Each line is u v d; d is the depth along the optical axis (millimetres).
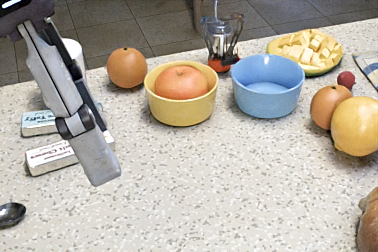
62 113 261
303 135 628
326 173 578
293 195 555
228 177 578
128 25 2789
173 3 2973
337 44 749
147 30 2742
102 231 523
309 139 623
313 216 532
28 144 627
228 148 614
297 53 716
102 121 326
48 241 514
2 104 690
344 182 567
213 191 562
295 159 597
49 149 595
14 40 248
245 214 536
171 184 572
